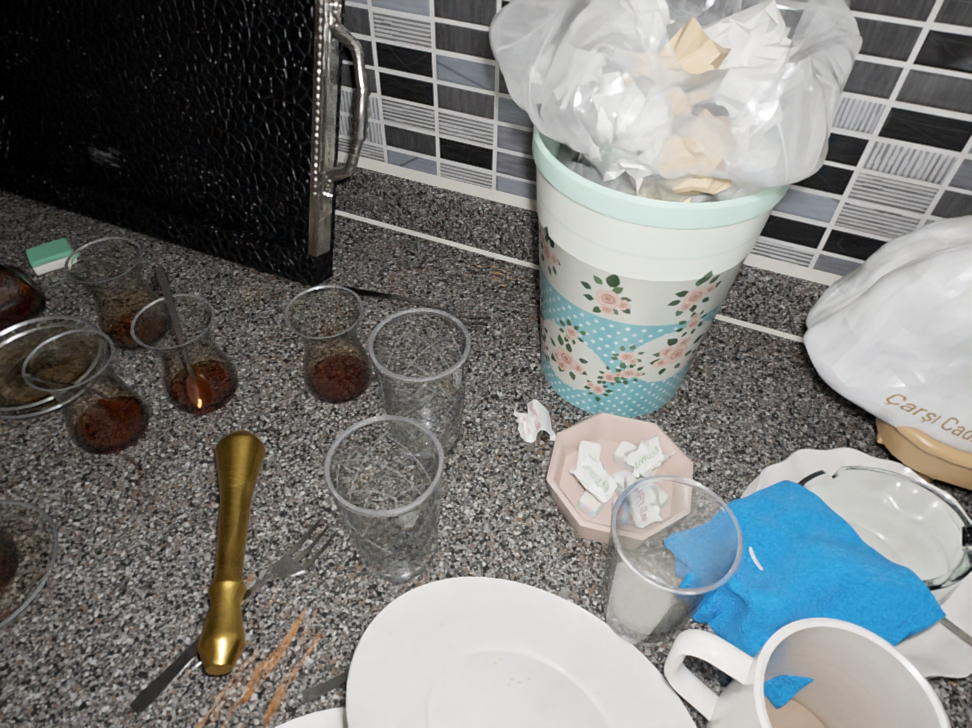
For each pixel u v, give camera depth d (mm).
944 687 388
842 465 456
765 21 381
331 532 449
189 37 572
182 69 587
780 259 557
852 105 456
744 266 563
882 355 406
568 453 486
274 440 499
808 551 381
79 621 406
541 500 468
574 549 443
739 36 378
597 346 456
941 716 285
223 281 620
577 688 372
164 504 461
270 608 413
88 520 452
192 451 491
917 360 398
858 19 421
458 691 343
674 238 368
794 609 366
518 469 485
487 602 397
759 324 586
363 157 657
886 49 426
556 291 450
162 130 621
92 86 630
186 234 627
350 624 407
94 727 367
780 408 528
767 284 555
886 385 414
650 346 446
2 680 382
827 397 536
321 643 399
